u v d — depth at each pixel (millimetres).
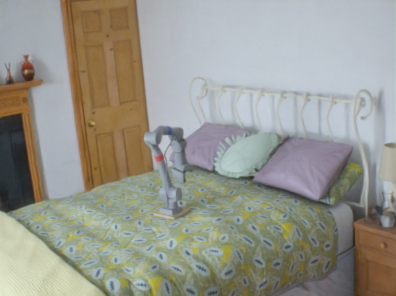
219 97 4168
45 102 4667
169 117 5051
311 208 3130
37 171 4652
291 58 3747
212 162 3840
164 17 4792
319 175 3187
